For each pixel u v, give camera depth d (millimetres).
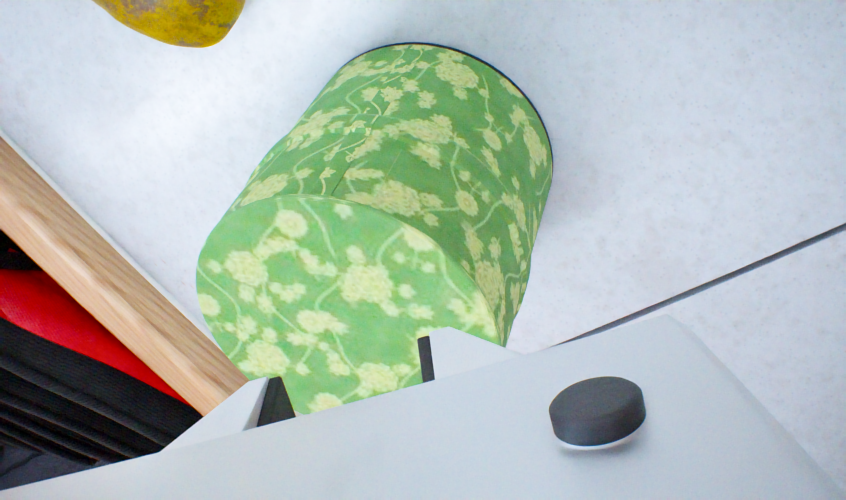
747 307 270
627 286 278
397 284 193
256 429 67
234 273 206
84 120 299
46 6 271
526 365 64
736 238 255
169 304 345
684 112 234
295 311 208
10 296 329
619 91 236
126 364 345
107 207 324
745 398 51
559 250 277
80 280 325
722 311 273
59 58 284
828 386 280
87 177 317
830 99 218
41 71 290
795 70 217
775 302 265
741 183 243
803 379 281
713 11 214
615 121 242
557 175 259
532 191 230
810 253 250
